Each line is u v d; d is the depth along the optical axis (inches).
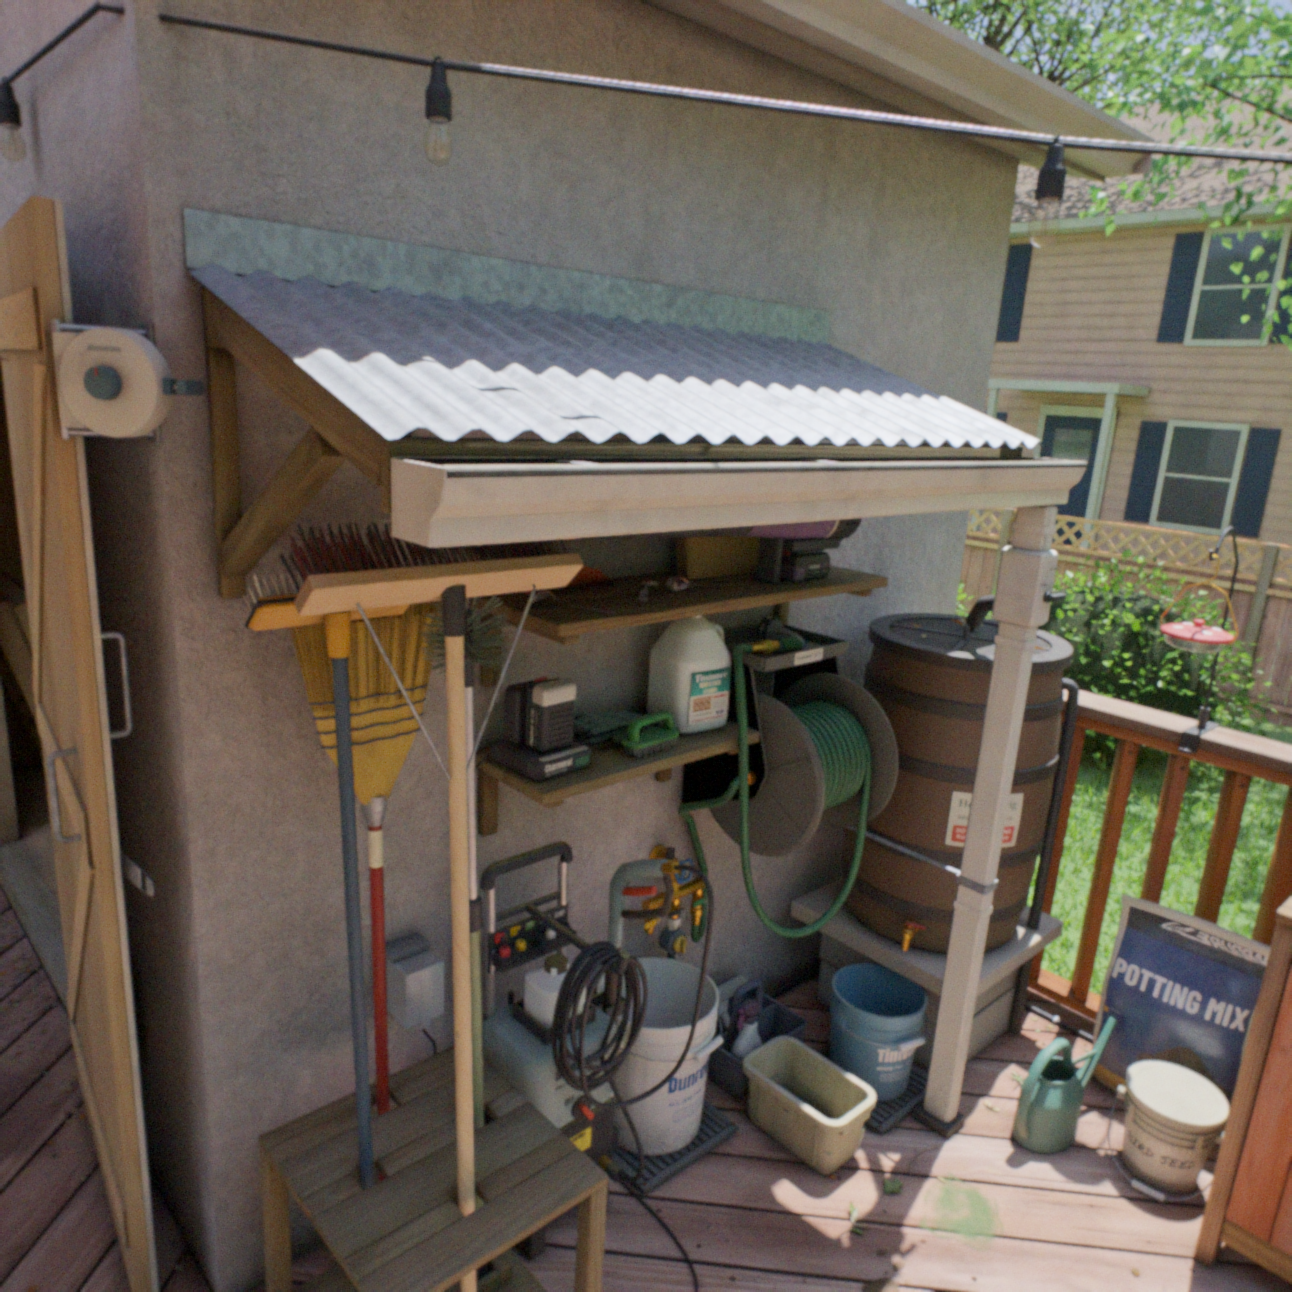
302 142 61.41
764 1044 101.21
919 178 104.24
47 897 132.94
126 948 67.74
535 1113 73.88
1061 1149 97.93
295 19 59.52
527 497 45.13
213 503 62.78
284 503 54.59
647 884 100.61
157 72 55.32
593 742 83.36
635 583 85.42
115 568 71.49
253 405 63.07
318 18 60.39
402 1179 67.06
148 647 67.95
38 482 64.80
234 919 70.40
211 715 65.86
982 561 388.96
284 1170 67.22
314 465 51.08
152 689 68.59
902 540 118.08
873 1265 83.93
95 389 54.87
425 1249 61.79
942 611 128.40
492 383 54.03
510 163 71.45
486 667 79.30
